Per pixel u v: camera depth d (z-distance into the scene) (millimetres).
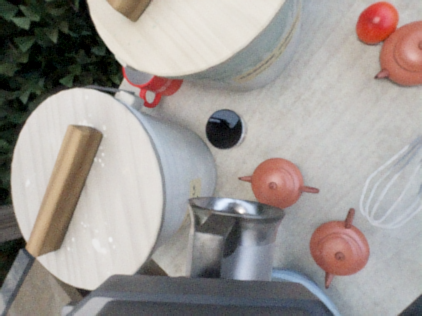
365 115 446
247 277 198
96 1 330
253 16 260
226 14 270
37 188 387
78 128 309
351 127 455
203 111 554
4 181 737
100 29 330
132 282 116
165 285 115
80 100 348
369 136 446
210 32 277
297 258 499
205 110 552
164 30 297
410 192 428
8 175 747
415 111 420
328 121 468
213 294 108
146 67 308
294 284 126
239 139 499
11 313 739
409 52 369
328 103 466
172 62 295
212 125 517
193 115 563
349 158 458
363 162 451
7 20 564
